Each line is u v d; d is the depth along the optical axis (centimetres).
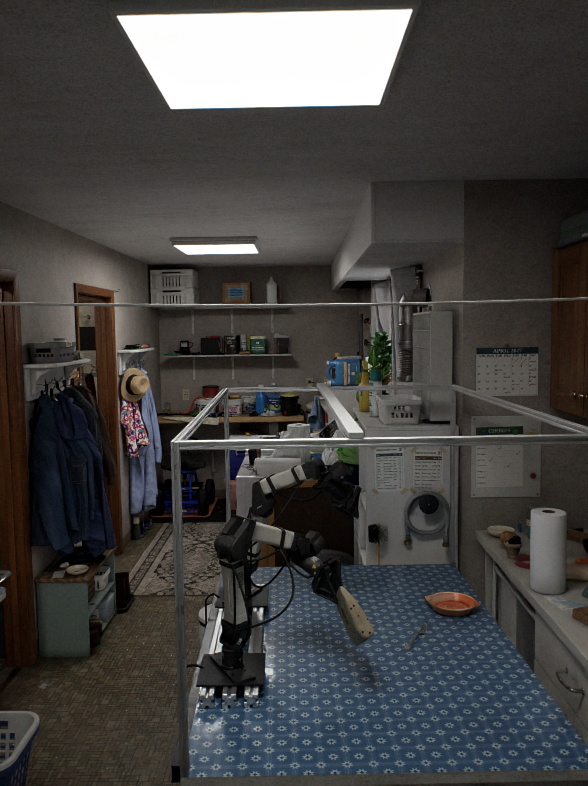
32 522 375.5
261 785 169.0
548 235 314.5
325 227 452.6
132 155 260.2
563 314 298.5
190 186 317.7
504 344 319.1
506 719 191.4
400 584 293.1
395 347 439.0
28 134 230.7
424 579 298.5
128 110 207.2
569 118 221.5
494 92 195.9
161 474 735.5
